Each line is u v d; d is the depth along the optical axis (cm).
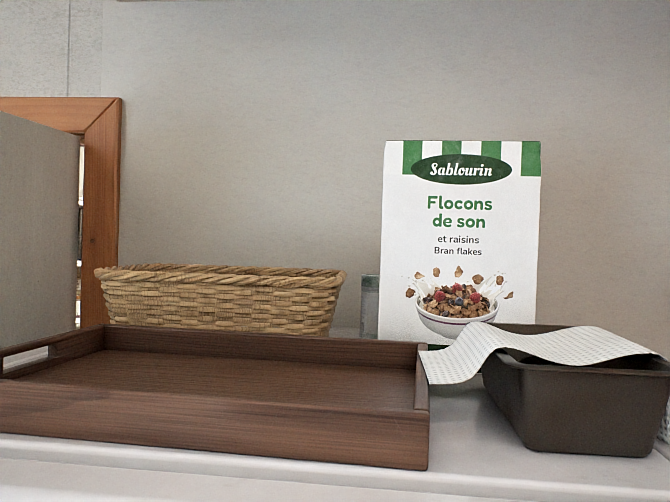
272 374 64.0
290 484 37.8
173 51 114.8
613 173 105.8
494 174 70.7
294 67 112.1
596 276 106.3
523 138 107.5
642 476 40.6
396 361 69.0
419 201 72.2
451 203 71.5
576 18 106.1
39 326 105.7
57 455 42.8
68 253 114.0
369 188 110.8
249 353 71.6
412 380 63.4
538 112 107.1
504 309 70.7
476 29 108.1
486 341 51.1
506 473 40.3
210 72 114.0
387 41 110.0
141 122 115.7
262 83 112.9
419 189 72.2
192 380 60.1
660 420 43.4
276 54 112.5
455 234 71.5
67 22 117.2
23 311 101.1
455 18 108.5
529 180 70.1
